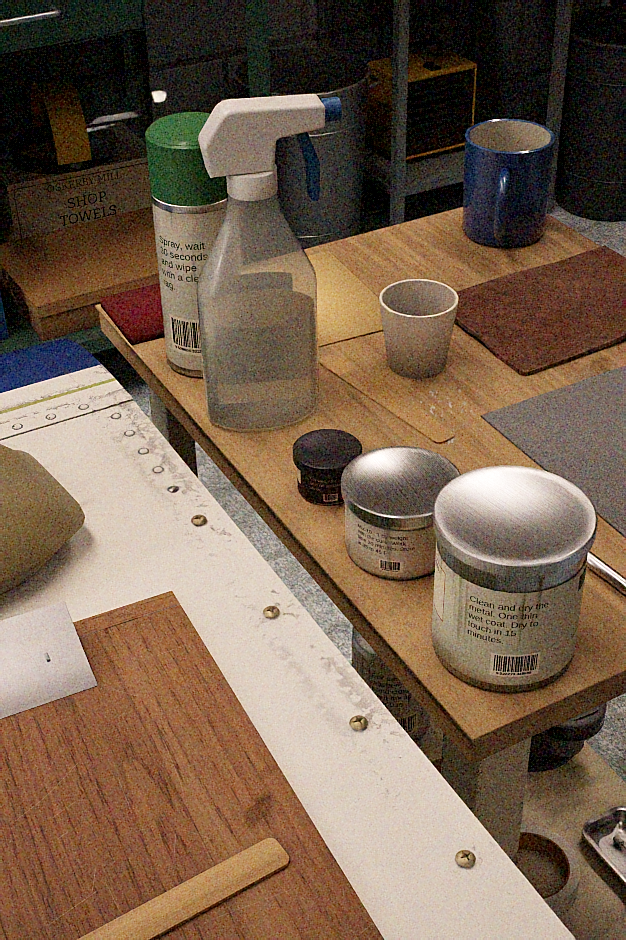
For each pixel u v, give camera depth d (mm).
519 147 1242
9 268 2391
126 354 1121
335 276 1185
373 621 821
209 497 862
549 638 748
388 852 633
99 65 2737
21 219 2525
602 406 1007
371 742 689
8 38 1989
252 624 763
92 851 633
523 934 595
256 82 2220
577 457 955
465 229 1243
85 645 747
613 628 812
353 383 1040
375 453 871
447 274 1188
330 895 610
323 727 698
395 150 2801
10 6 1965
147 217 2551
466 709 760
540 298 1133
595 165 2992
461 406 1014
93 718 702
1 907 608
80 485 875
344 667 734
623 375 1042
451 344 1089
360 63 2772
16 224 2526
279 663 737
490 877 620
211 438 986
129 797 659
